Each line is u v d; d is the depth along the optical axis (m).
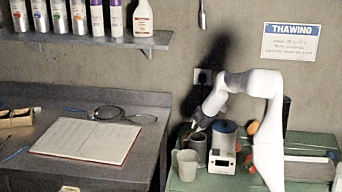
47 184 1.589
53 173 1.534
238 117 1.983
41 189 1.607
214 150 1.654
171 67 1.913
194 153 1.673
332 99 1.863
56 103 2.031
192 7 1.764
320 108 1.893
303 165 1.711
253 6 1.721
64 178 1.537
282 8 1.707
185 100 1.985
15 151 1.658
